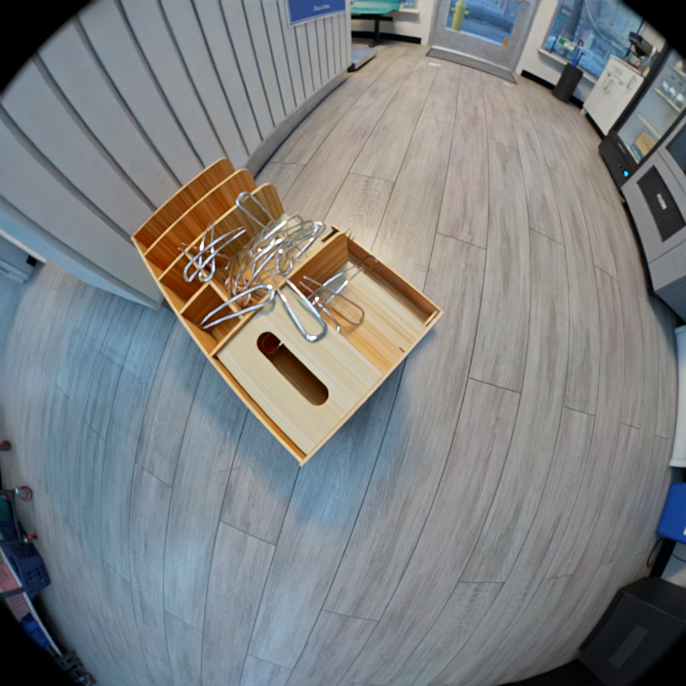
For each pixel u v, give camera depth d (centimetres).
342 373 31.9
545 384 62.7
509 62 124.5
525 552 51.0
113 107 18.6
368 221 74.5
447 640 43.6
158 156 37.5
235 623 45.3
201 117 41.4
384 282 67.8
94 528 49.6
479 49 124.4
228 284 40.2
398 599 49.3
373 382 31.6
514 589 47.6
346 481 58.0
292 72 60.3
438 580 50.5
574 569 46.7
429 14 97.0
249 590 49.5
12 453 51.0
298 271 34.6
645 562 39.2
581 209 79.8
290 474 58.4
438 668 39.2
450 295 68.7
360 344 41.6
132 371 64.2
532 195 79.6
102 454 57.4
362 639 45.1
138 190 37.2
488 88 108.7
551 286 69.8
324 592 50.1
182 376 64.0
